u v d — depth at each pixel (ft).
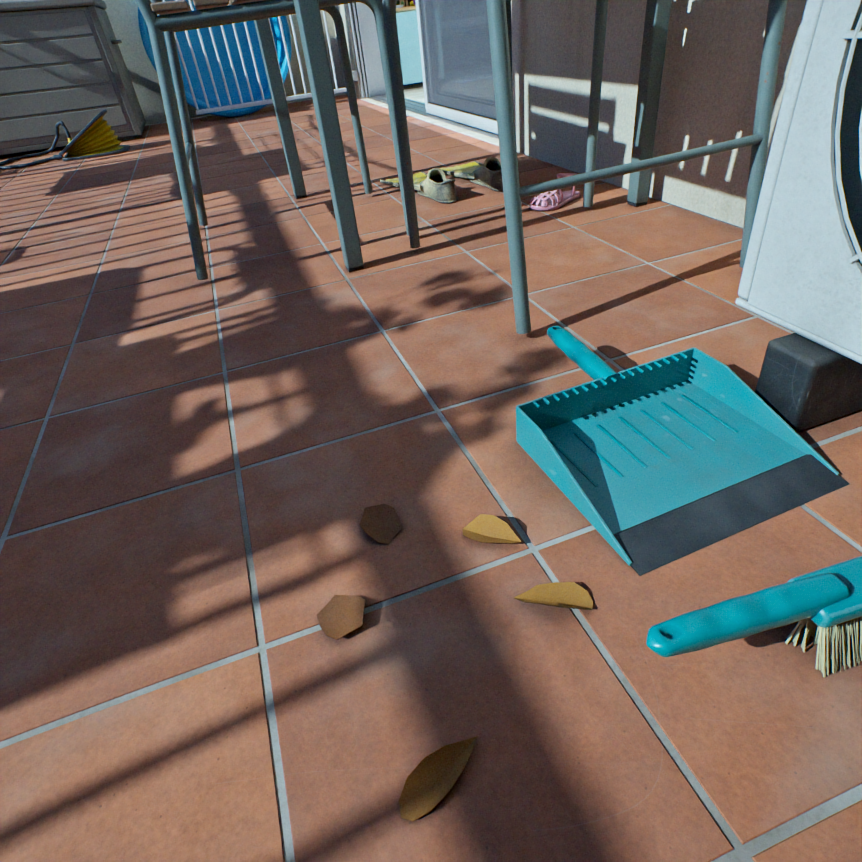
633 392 2.258
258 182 6.255
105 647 1.607
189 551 1.873
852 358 1.828
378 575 1.714
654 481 1.890
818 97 1.709
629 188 4.228
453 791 1.220
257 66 11.451
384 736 1.328
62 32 9.040
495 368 2.597
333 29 11.886
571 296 3.118
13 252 4.993
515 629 1.519
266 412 2.501
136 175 7.343
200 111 10.747
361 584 1.693
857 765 1.188
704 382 2.261
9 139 9.483
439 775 1.242
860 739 1.225
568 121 5.118
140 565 1.845
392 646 1.516
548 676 1.404
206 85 11.291
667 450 2.008
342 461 2.171
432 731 1.326
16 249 5.071
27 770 1.357
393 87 3.330
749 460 1.921
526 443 2.074
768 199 1.952
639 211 4.152
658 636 1.198
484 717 1.340
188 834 1.210
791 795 1.155
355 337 2.999
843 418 2.067
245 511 2.007
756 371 2.363
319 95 3.165
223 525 1.956
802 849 1.087
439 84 8.187
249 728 1.377
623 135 4.488
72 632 1.660
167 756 1.344
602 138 4.739
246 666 1.513
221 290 3.741
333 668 1.482
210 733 1.377
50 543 1.973
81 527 2.022
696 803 1.159
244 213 5.255
